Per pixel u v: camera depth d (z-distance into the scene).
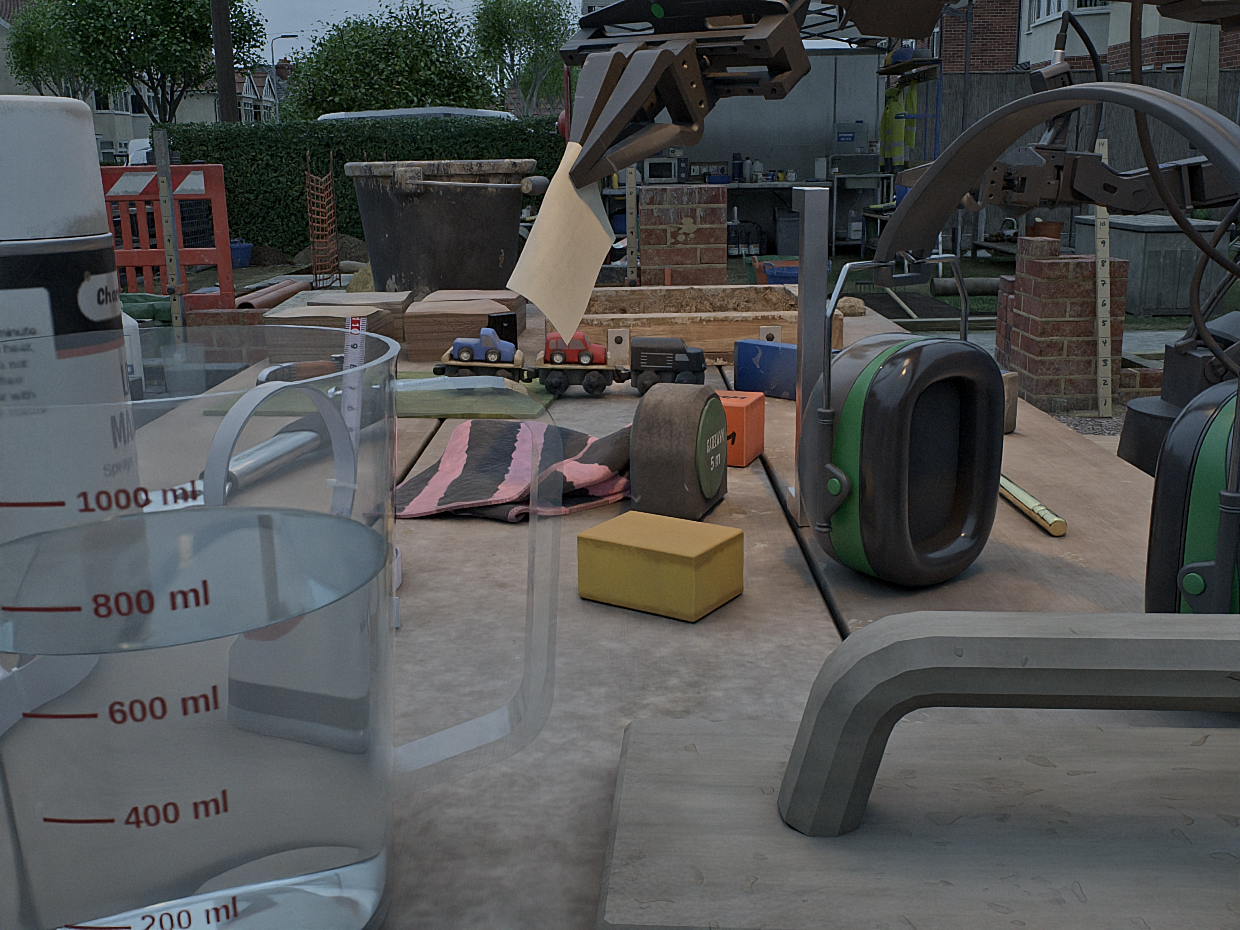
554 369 0.990
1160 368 4.948
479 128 12.800
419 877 0.331
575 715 0.427
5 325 0.408
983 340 6.636
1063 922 0.279
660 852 0.310
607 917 0.284
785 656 0.474
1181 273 7.289
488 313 1.196
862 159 12.674
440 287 1.463
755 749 0.363
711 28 0.652
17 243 0.404
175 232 4.788
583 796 0.372
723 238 4.646
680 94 0.640
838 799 0.313
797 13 0.681
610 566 0.526
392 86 17.924
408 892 0.324
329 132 12.770
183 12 35.723
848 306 1.479
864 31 0.745
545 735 0.412
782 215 12.160
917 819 0.323
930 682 0.303
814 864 0.304
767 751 0.362
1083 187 1.139
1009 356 5.467
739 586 0.537
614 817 0.329
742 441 0.759
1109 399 4.633
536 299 0.614
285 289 8.616
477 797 0.373
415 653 0.483
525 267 0.618
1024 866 0.301
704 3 0.640
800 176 12.744
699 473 0.634
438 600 0.542
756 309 1.247
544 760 0.395
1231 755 0.354
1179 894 0.288
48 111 0.405
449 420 0.921
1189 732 0.369
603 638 0.495
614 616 0.519
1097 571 0.563
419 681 0.457
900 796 0.335
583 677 0.458
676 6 0.654
